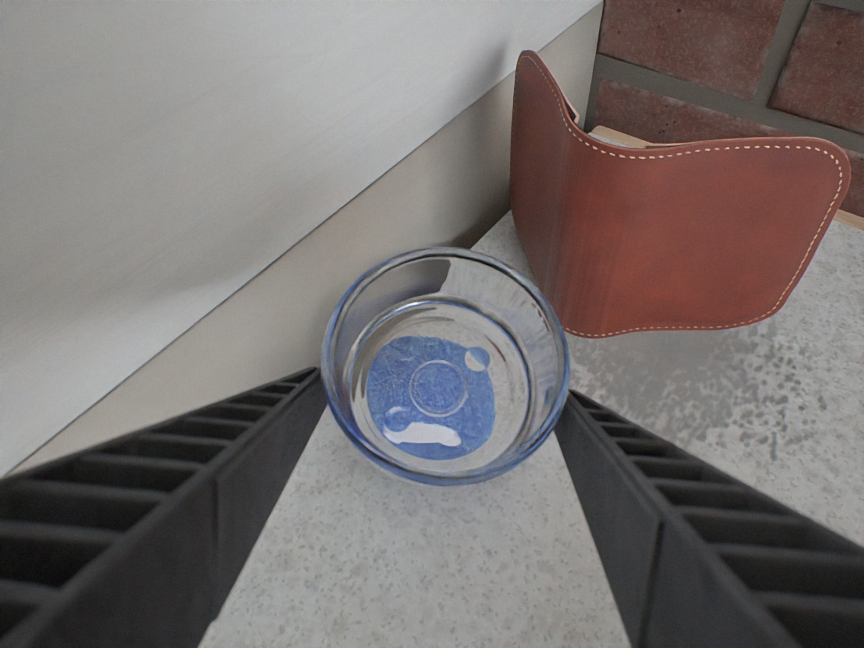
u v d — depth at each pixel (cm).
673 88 38.8
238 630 22.7
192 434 10.7
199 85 13.0
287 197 21.2
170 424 10.4
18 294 13.3
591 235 25.2
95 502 7.4
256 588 23.6
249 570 24.0
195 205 16.6
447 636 22.1
